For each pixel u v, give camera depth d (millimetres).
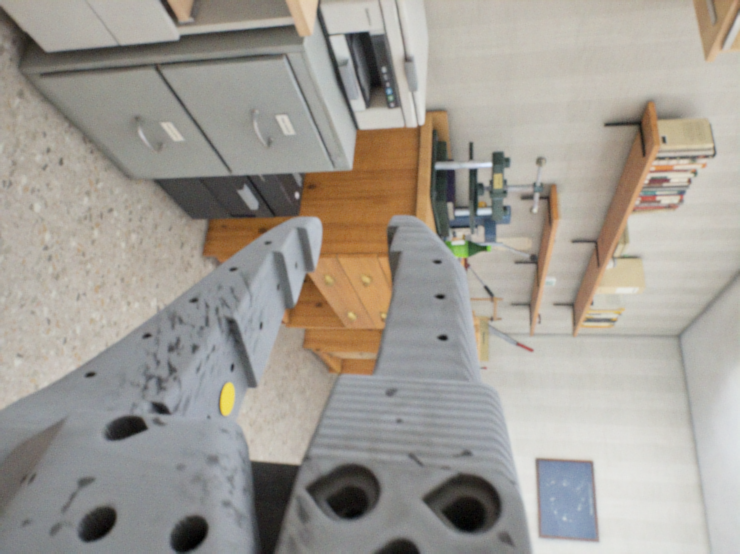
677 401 4309
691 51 1913
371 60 1522
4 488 54
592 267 3287
